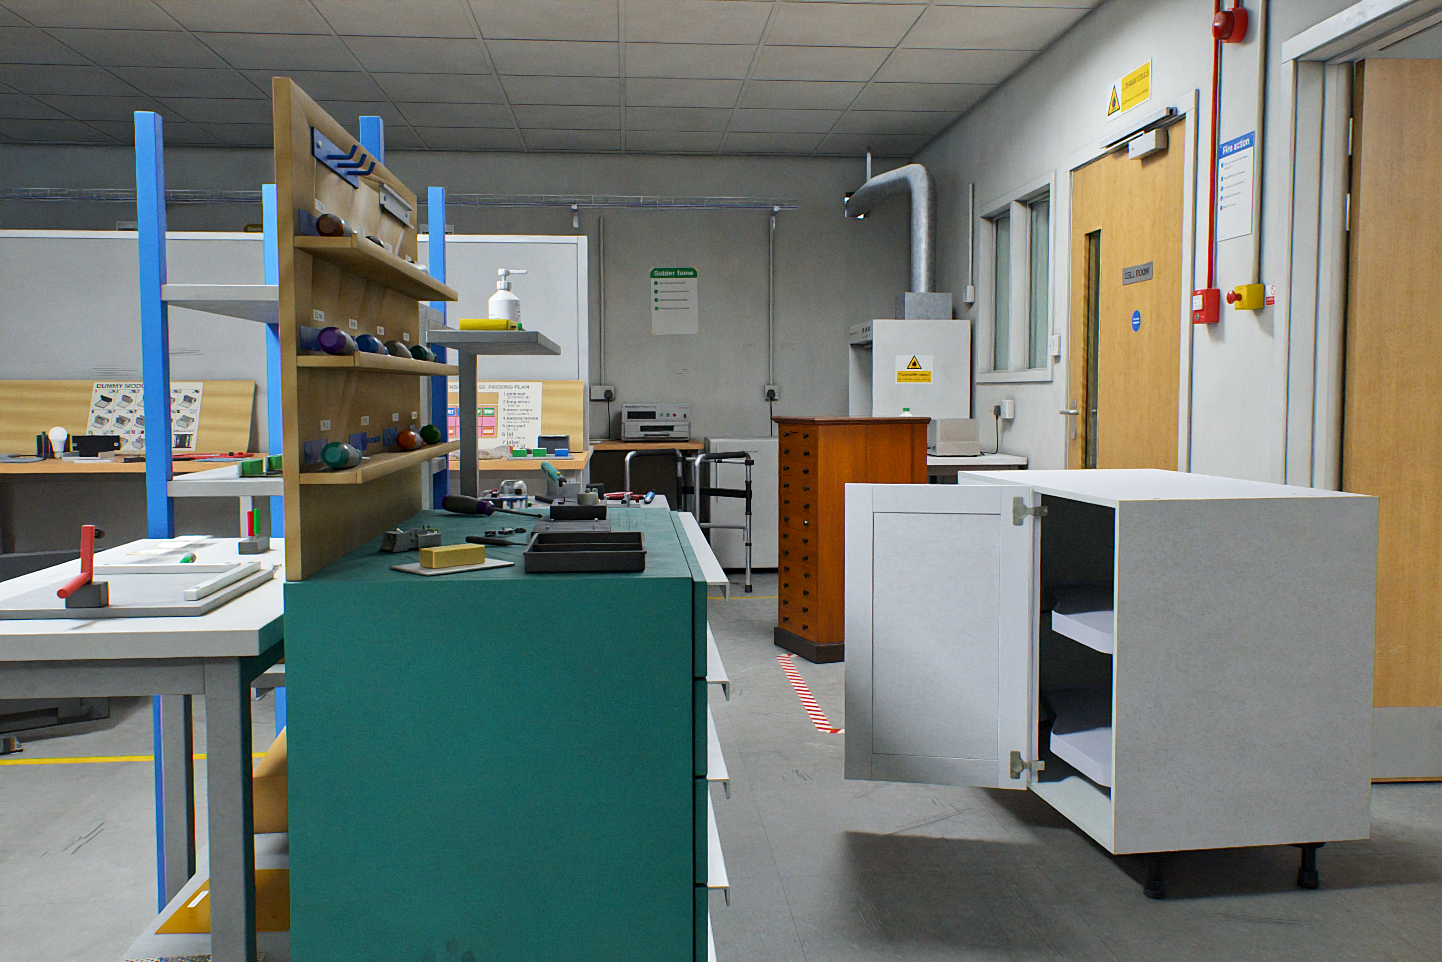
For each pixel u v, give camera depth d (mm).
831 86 6088
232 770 1400
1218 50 3849
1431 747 3502
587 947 1420
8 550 5009
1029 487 3042
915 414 6527
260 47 5398
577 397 5095
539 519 2033
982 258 6419
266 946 1817
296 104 1372
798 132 7166
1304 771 2724
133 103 6454
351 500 1630
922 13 4917
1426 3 2906
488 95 6265
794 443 5203
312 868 1389
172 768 2151
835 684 4681
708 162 7851
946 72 5827
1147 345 4397
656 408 7420
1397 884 2796
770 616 6091
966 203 6696
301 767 1381
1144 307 4420
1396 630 3474
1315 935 2534
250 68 5749
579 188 7794
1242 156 3709
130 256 4979
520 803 1404
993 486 3058
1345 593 2714
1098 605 3237
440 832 1398
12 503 5000
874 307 7995
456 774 1396
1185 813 2685
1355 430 3429
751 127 7033
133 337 4999
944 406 6537
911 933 2539
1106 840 2702
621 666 1404
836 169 7920
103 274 4974
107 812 3285
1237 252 3747
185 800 2157
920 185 6751
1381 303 3413
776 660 5098
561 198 7789
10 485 4995
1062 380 5205
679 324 7898
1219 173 3852
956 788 3460
